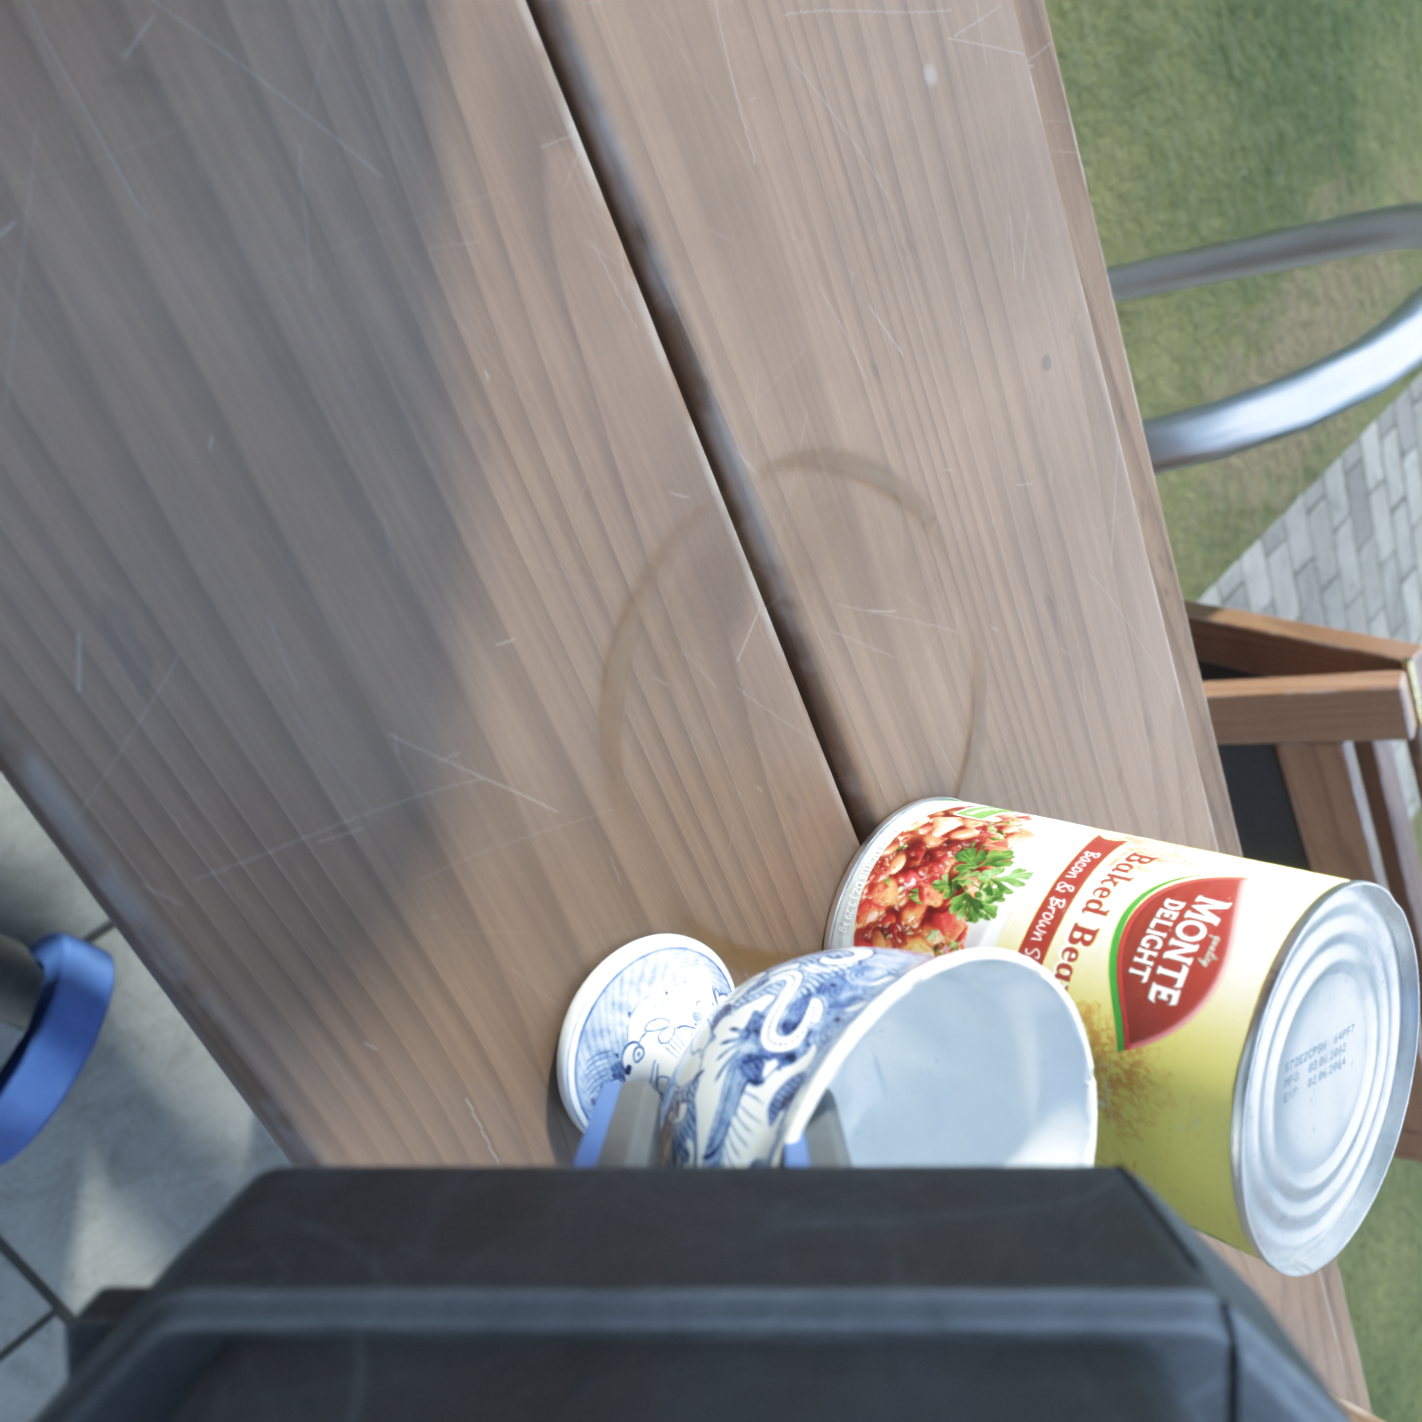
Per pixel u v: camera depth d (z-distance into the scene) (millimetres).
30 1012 932
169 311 173
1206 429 925
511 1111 223
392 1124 207
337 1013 199
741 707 250
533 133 207
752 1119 166
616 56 217
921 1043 217
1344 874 942
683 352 235
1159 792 363
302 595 189
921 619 285
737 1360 93
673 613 237
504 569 211
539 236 210
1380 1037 235
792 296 250
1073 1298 97
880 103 261
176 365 174
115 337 168
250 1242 106
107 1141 1166
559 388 215
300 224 183
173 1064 1199
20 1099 935
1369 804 956
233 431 180
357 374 191
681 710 240
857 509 268
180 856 180
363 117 188
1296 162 2503
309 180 184
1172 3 2156
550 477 216
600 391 221
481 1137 219
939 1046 216
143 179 169
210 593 180
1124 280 1508
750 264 242
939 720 293
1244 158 2367
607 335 221
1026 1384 90
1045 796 325
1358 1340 3349
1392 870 983
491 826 215
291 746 190
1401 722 831
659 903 241
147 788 177
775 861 261
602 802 230
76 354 165
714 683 245
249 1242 106
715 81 232
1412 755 888
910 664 284
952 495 288
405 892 205
